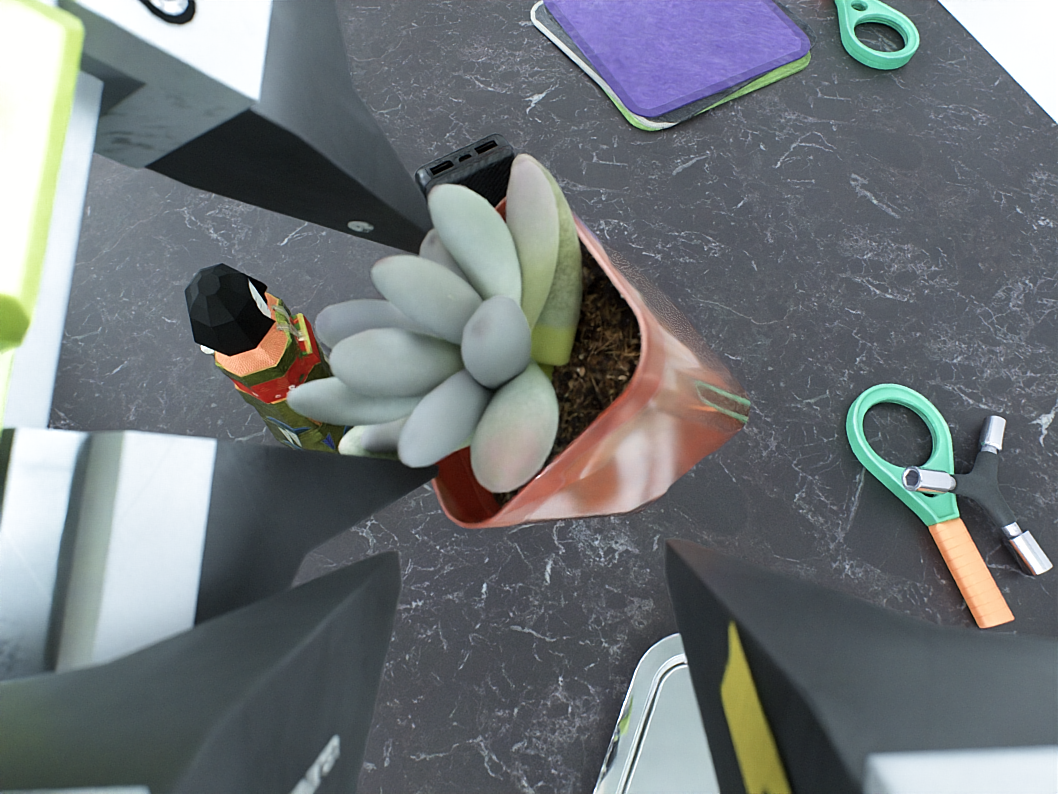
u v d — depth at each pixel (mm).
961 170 504
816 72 545
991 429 403
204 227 472
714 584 74
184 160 112
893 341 442
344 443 141
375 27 560
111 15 79
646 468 156
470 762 337
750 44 545
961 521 380
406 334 117
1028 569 372
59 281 86
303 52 104
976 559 369
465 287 115
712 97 523
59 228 86
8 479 76
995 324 448
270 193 123
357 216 132
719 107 527
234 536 91
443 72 539
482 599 370
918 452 410
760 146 511
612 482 152
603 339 143
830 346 440
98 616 75
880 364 435
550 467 127
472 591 372
